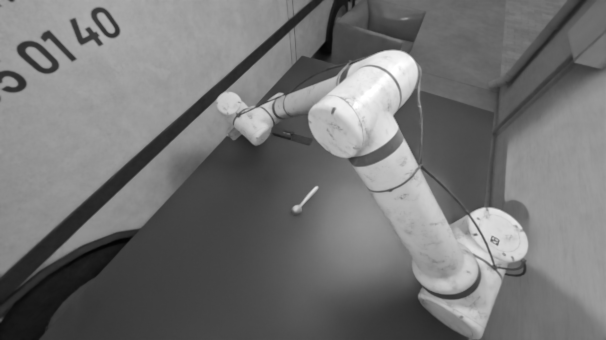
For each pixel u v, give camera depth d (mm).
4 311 815
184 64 1115
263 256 871
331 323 751
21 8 605
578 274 967
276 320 758
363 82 383
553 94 1633
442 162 1093
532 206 1388
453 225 743
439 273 522
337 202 989
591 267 929
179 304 788
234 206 987
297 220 948
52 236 876
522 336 1095
